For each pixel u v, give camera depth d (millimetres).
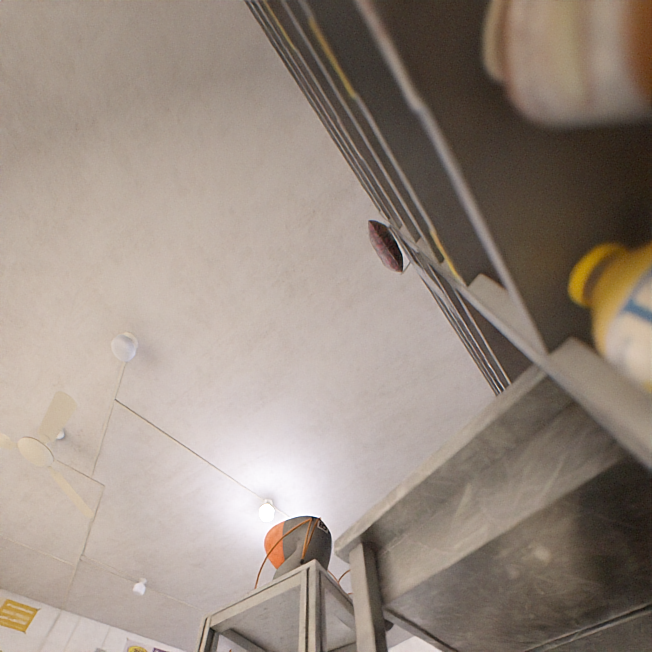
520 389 425
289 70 987
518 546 468
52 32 1382
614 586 538
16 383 2407
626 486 392
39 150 1613
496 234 275
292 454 2839
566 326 323
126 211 1767
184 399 2495
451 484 519
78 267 1934
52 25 1371
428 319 2127
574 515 425
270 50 1415
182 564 3906
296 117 1543
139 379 2389
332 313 2102
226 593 4341
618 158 245
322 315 2109
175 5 1339
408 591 531
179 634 5140
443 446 503
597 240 277
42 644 4272
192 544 3656
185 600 4457
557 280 297
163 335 2188
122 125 1559
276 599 775
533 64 139
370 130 513
